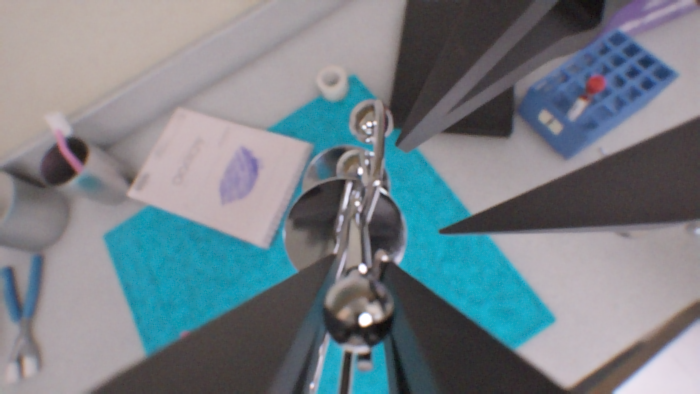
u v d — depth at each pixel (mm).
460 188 462
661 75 422
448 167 474
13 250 534
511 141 472
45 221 500
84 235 524
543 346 392
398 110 489
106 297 488
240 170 503
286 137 510
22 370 473
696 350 441
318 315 74
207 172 512
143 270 488
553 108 417
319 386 409
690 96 455
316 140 511
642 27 480
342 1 581
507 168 461
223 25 519
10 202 455
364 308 59
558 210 89
